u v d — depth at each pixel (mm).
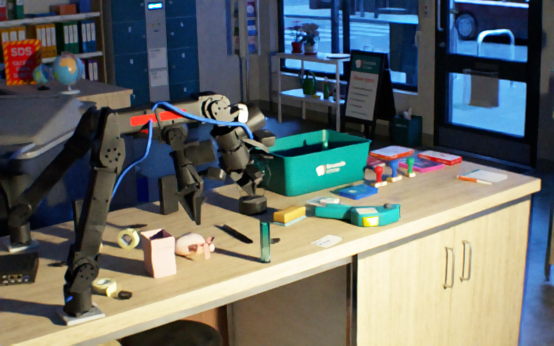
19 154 2676
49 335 1589
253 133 1790
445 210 2335
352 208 2264
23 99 3268
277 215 2237
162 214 2358
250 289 1929
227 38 8731
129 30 7442
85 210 1621
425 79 7071
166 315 1786
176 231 2212
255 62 9040
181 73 7908
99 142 1608
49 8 7309
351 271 2144
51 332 1597
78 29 7299
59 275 1904
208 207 2424
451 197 2461
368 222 2186
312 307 2361
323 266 2072
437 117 7053
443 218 2331
